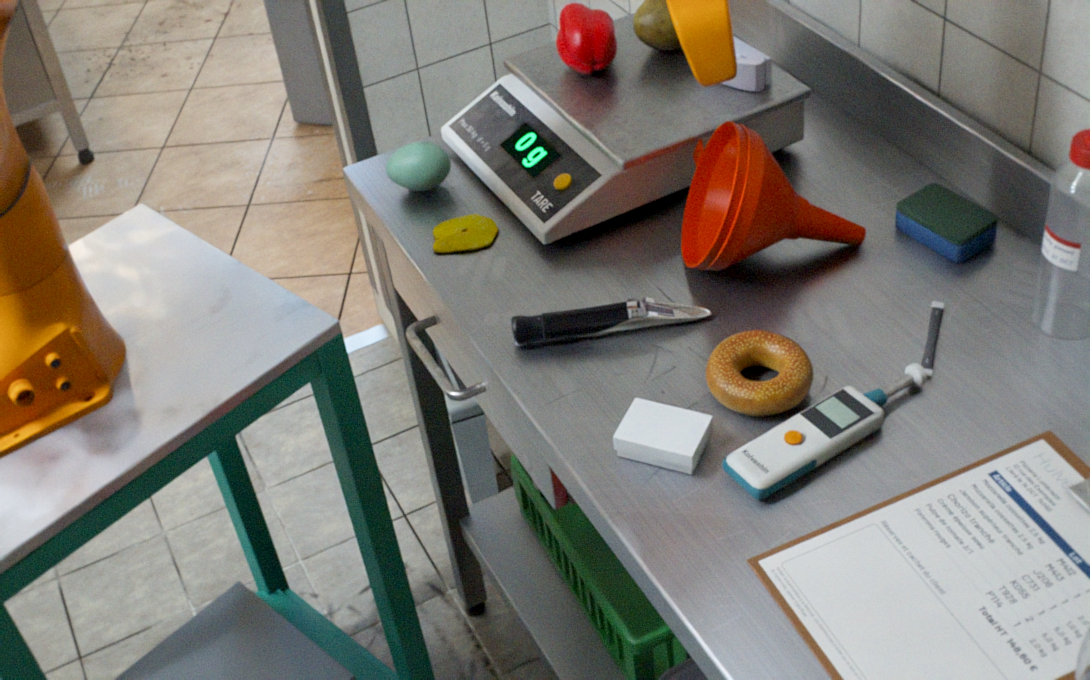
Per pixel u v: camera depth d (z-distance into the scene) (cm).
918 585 110.0
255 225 321.2
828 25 169.7
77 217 333.7
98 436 131.6
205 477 256.7
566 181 151.6
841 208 151.7
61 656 226.9
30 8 323.9
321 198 326.9
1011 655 103.7
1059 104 136.5
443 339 160.4
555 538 193.3
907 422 124.9
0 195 120.2
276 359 137.6
